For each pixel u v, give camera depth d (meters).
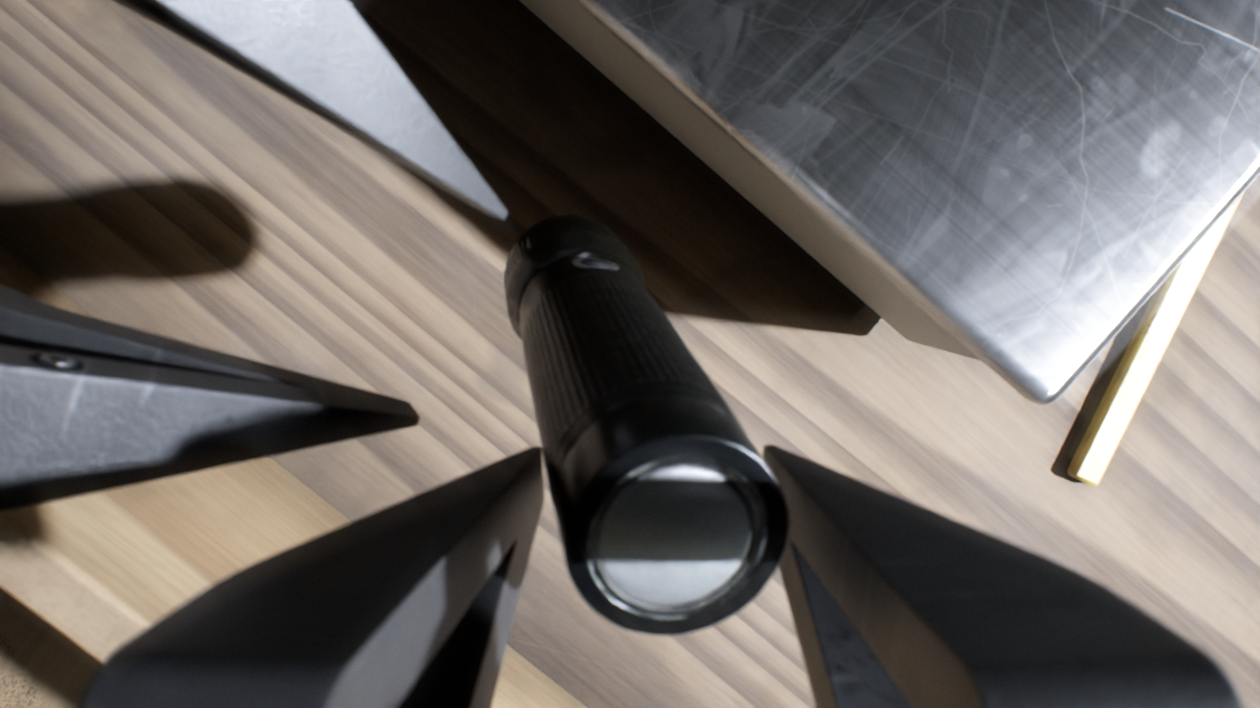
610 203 0.344
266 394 0.133
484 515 0.111
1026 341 0.240
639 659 0.364
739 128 0.233
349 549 0.097
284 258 0.343
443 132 0.136
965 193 0.235
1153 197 0.237
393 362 0.348
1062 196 0.236
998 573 0.089
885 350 0.353
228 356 0.148
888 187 0.235
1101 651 0.073
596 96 0.339
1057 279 0.238
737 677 0.366
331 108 0.124
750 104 0.231
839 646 0.115
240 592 0.085
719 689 0.366
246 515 0.300
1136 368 0.349
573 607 0.361
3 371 0.107
